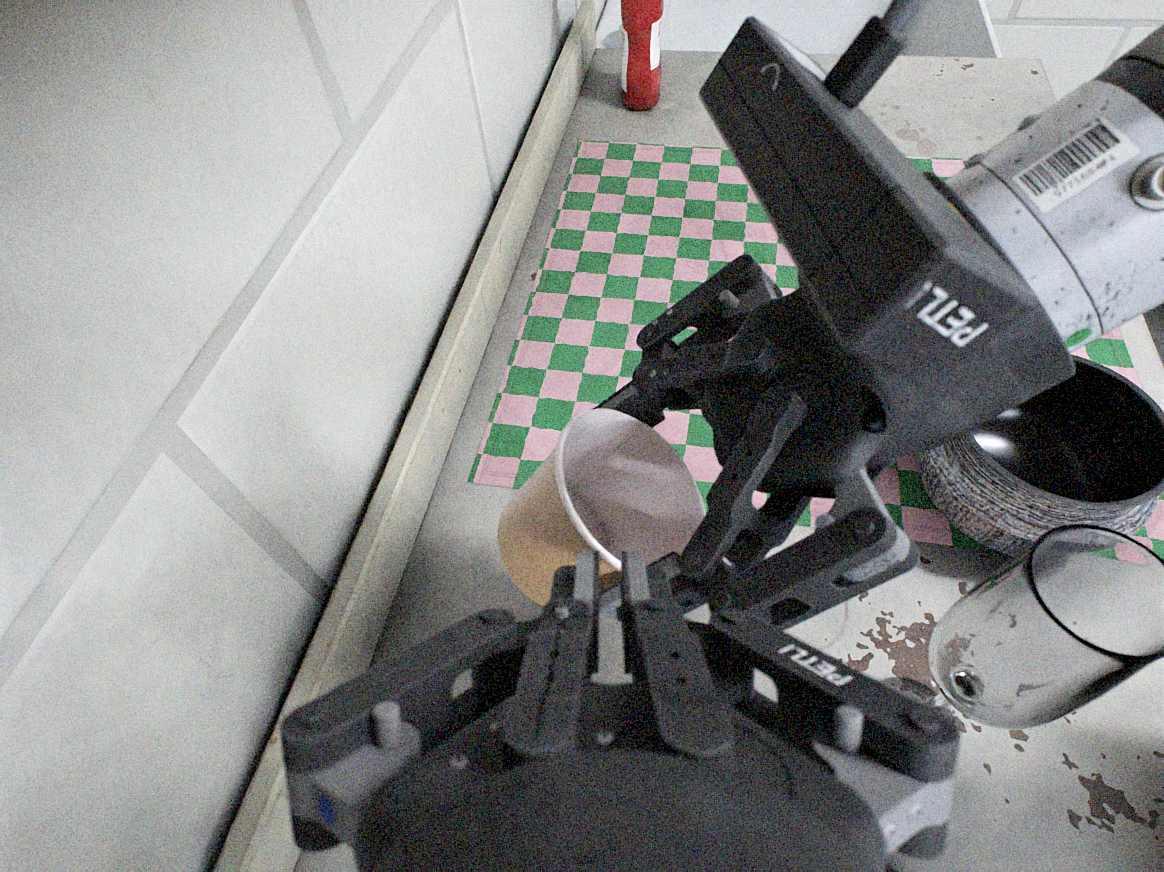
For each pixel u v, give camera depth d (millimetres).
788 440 215
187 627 328
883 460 204
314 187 390
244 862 343
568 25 919
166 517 307
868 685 135
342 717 126
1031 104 805
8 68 217
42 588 252
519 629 168
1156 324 1775
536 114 745
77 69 240
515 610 475
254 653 384
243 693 379
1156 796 388
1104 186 164
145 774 313
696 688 126
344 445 455
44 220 234
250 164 332
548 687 126
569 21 922
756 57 185
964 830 383
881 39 160
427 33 509
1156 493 396
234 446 345
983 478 428
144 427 287
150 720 312
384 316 490
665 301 646
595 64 925
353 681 137
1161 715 412
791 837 72
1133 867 369
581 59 868
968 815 388
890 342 131
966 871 372
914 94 833
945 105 815
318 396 417
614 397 285
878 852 100
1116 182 163
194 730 342
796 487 223
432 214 552
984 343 135
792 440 213
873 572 192
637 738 121
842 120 150
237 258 331
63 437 251
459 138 589
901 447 200
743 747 118
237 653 369
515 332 635
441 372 530
